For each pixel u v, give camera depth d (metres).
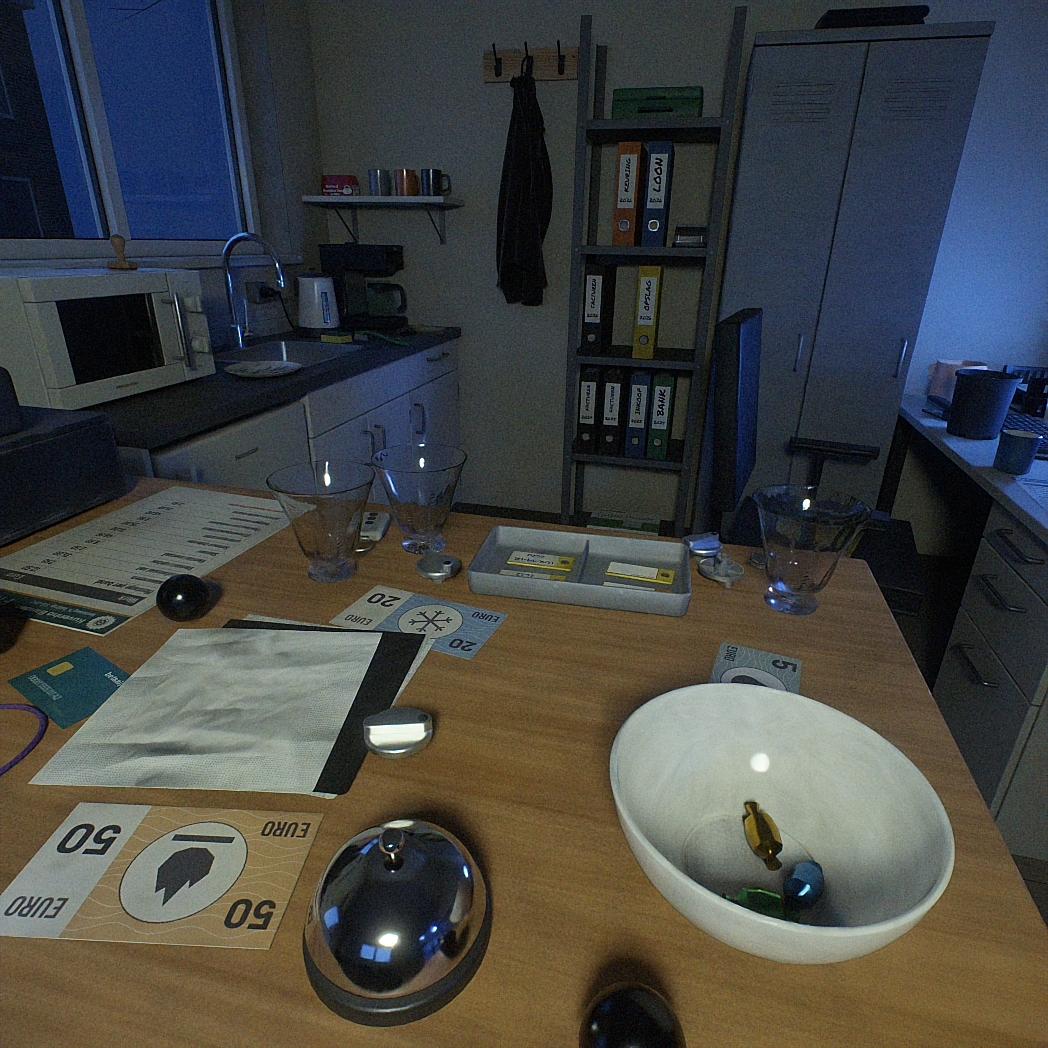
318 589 0.606
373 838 0.298
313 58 2.623
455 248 2.769
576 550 0.677
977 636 1.605
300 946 0.301
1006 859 0.351
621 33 2.342
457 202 2.614
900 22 1.807
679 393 2.769
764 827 0.337
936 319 2.439
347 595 0.597
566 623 0.560
